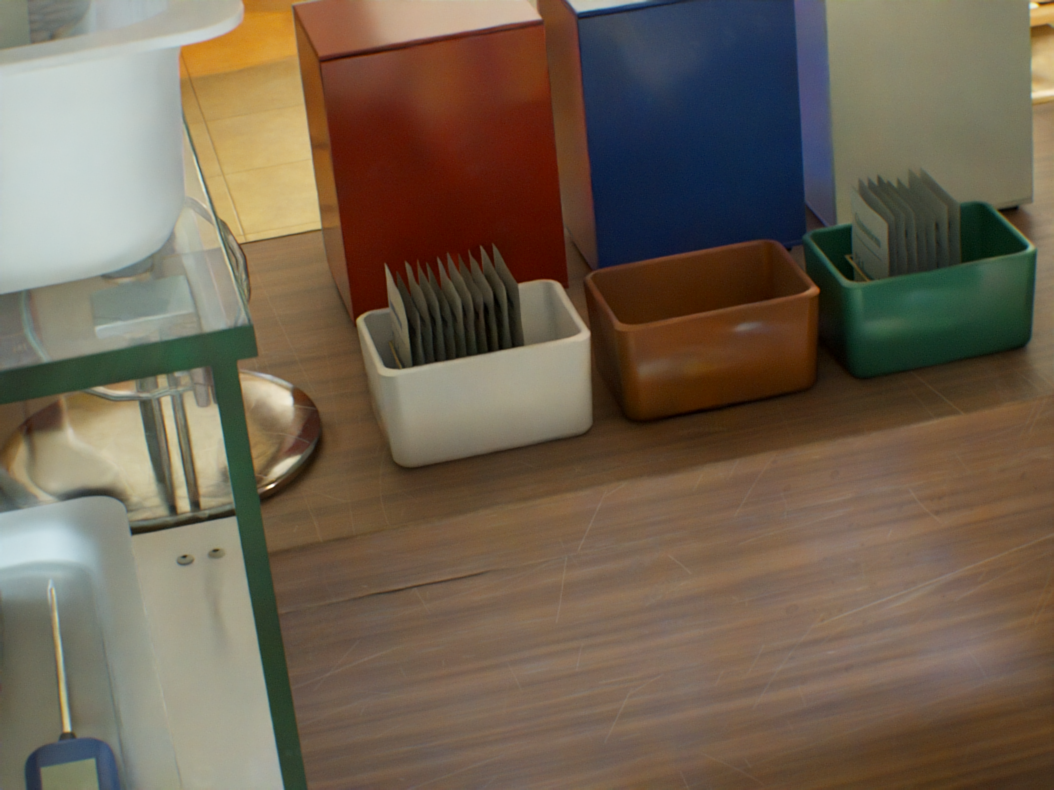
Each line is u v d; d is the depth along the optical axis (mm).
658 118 1196
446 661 1079
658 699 1112
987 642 1141
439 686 1083
